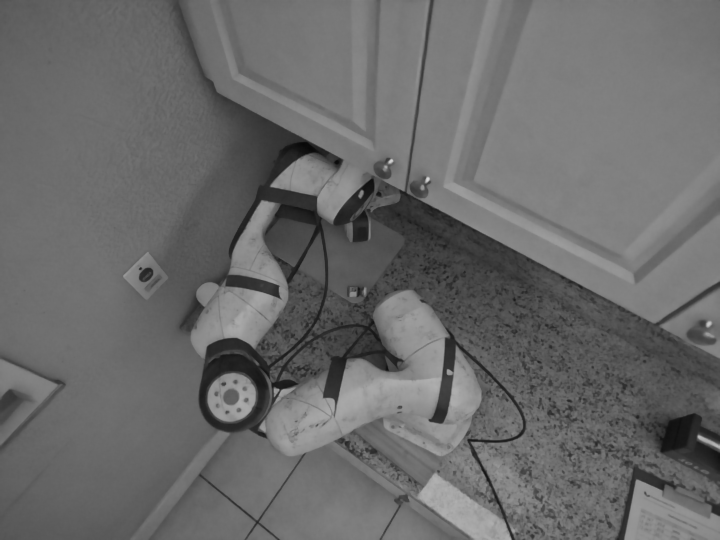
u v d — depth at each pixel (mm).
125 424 1269
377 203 1068
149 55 755
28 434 968
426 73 542
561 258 649
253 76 758
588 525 1021
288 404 749
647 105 425
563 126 492
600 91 441
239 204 1191
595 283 648
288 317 1245
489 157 585
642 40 388
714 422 1116
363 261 1315
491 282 1287
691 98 400
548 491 1052
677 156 445
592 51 417
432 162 653
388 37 534
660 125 432
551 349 1200
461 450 1092
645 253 567
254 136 1099
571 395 1147
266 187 837
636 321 1137
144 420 1345
